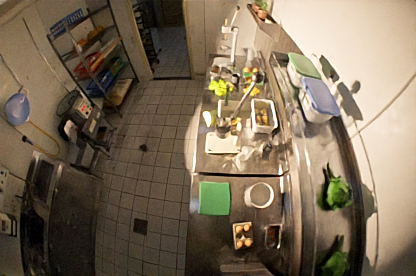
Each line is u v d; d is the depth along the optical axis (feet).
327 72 1.663
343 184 1.006
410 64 0.328
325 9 1.287
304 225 0.999
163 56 10.595
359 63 1.008
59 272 1.351
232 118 2.253
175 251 4.354
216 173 3.222
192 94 8.268
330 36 1.403
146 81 8.970
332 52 1.457
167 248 4.393
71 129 4.121
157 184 5.711
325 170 1.251
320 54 1.752
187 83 8.763
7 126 1.367
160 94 8.294
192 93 8.310
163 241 4.530
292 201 2.511
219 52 7.154
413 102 0.387
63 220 2.611
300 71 1.587
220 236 2.479
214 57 5.425
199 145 3.486
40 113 3.013
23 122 1.985
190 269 2.086
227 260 2.209
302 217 1.063
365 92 1.001
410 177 0.394
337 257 0.689
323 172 1.242
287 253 2.056
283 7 2.683
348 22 0.959
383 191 0.681
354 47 1.016
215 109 4.039
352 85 1.198
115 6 4.252
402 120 0.535
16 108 1.602
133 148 6.505
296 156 1.367
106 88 6.156
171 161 6.250
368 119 0.989
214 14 5.258
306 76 1.590
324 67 1.715
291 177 2.754
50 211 2.145
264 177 3.105
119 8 4.414
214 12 5.167
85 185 4.155
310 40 1.944
